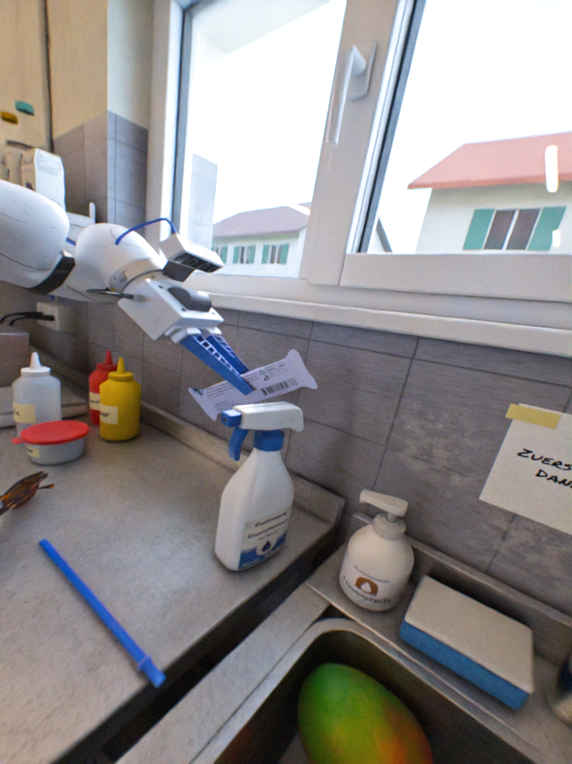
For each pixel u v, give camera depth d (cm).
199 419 68.3
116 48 69.9
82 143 81.3
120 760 22.7
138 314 36.4
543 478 33.5
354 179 47.4
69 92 81.5
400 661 31.4
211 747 24.0
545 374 32.2
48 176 72.2
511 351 33.6
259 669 29.3
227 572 37.2
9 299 138.4
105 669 26.6
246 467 36.0
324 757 26.8
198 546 40.6
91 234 37.1
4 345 79.1
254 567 38.3
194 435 64.8
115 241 37.3
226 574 36.9
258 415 32.2
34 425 57.3
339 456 48.4
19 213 31.2
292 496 38.6
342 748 26.6
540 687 30.4
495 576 37.7
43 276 37.6
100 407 63.6
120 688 25.4
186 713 25.7
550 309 37.9
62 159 89.2
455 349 36.8
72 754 22.2
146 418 75.6
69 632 29.1
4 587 32.5
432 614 32.9
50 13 81.5
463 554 39.6
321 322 46.9
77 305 97.2
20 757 21.2
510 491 35.4
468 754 28.2
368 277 48.3
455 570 37.5
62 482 50.3
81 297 41.2
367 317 40.4
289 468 54.9
